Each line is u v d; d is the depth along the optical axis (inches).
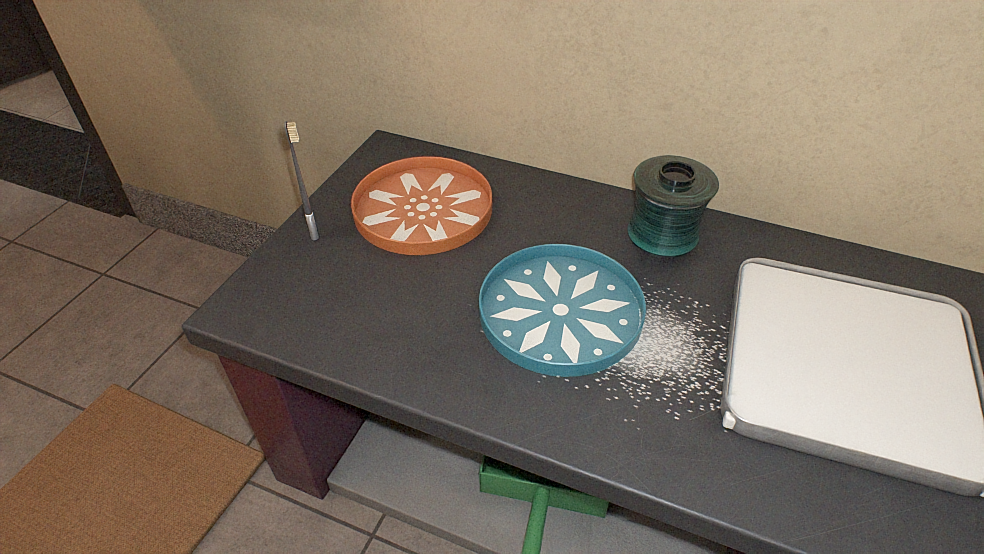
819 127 33.88
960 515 25.82
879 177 34.34
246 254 62.43
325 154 49.79
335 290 34.78
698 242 37.26
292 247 37.20
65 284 60.30
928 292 32.74
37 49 86.56
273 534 43.59
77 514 44.04
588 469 27.33
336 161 49.82
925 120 31.67
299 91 46.60
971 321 32.93
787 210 37.67
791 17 31.03
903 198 34.57
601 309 33.56
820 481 26.88
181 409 50.59
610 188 40.87
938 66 29.96
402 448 46.33
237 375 37.20
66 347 55.03
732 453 27.81
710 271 35.59
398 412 29.99
